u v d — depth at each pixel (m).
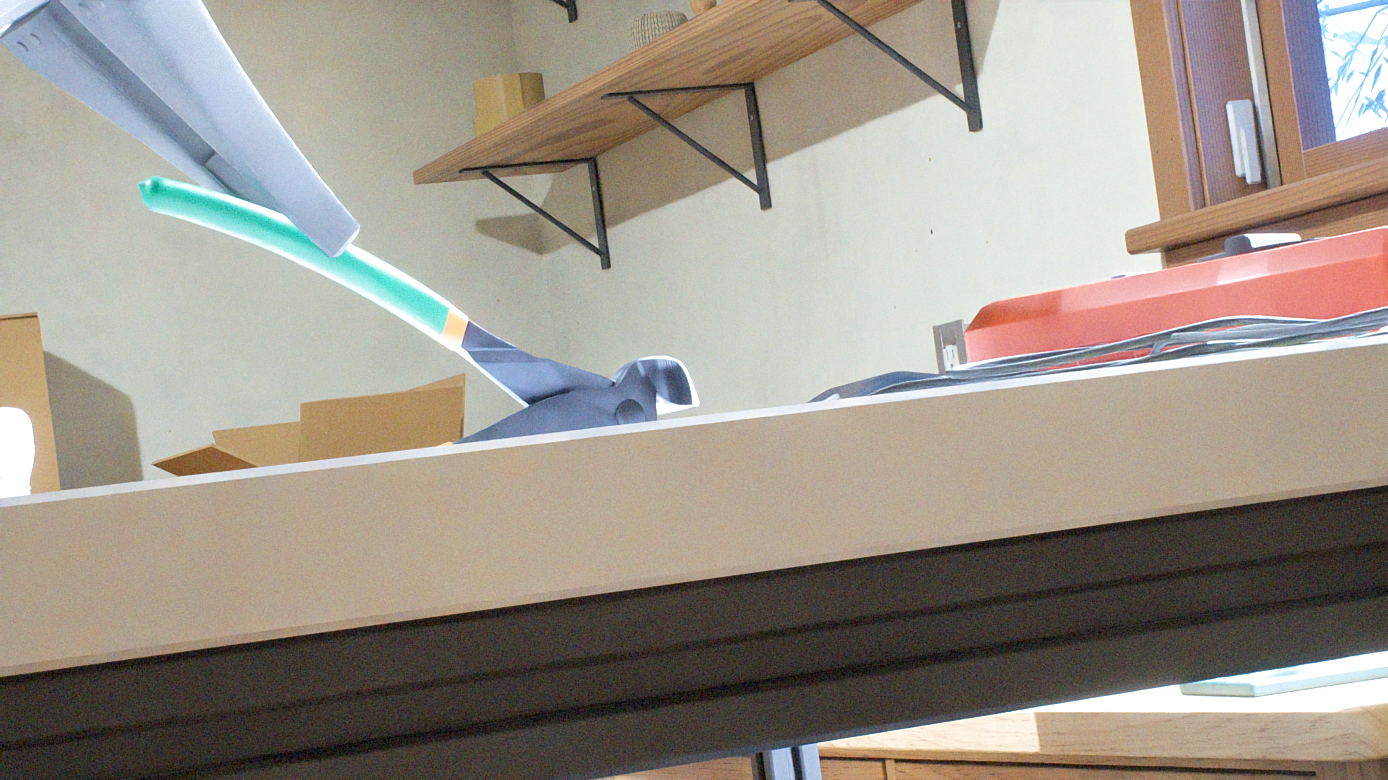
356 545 0.518
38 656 0.498
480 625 0.535
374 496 0.520
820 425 0.550
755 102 3.858
